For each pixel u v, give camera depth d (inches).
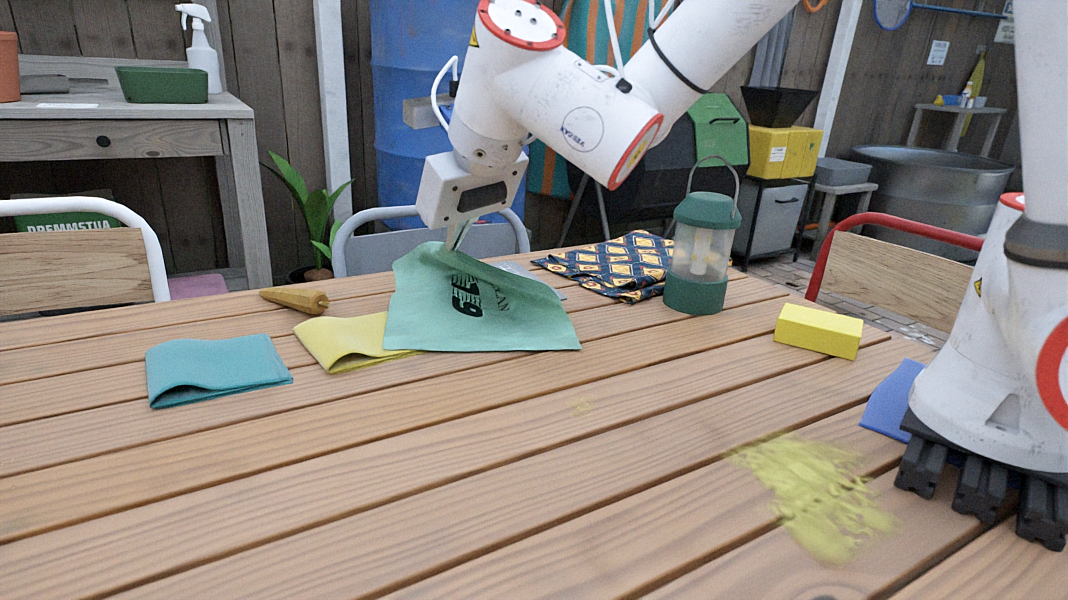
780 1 21.39
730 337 33.14
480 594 16.95
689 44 22.49
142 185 86.33
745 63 136.99
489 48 21.01
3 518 18.53
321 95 91.24
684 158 97.31
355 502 19.93
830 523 20.33
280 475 20.91
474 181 26.14
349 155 99.45
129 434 22.48
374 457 22.07
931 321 43.23
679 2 122.03
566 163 110.14
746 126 103.97
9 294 36.24
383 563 17.73
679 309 35.87
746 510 20.71
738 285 40.60
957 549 20.50
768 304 37.84
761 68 136.51
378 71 83.37
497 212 50.13
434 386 26.72
